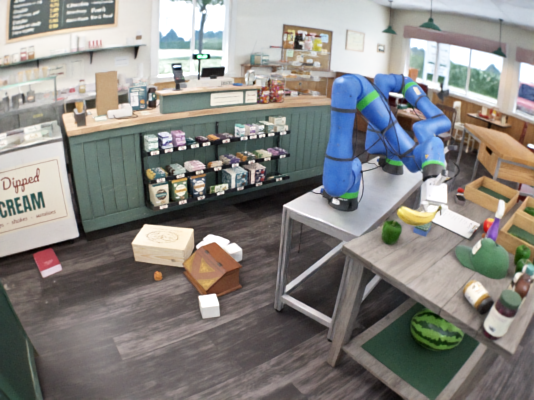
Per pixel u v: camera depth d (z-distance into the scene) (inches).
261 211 123.08
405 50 266.54
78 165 87.23
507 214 63.81
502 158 75.97
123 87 152.06
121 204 100.08
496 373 55.26
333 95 52.20
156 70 173.11
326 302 81.12
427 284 42.77
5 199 75.90
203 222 113.83
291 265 94.77
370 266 47.81
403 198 74.27
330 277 90.31
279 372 61.38
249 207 125.42
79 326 66.19
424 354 55.98
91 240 98.38
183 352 64.38
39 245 87.08
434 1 185.93
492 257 43.13
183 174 100.74
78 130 82.65
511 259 47.57
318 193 71.09
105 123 87.64
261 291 84.19
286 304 80.16
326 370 61.88
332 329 67.81
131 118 92.81
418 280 43.65
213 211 121.20
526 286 30.60
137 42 155.10
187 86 106.08
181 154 106.30
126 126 91.52
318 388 57.73
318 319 69.38
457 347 56.52
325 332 71.83
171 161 105.51
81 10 133.61
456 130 236.53
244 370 61.47
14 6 109.83
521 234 54.67
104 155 91.13
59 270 82.72
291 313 77.34
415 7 228.92
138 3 150.36
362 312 77.74
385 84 74.86
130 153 95.90
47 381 50.24
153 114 97.56
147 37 162.06
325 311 78.16
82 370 55.30
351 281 53.95
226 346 67.04
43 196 83.44
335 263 96.26
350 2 231.19
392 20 266.22
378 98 55.63
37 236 85.85
